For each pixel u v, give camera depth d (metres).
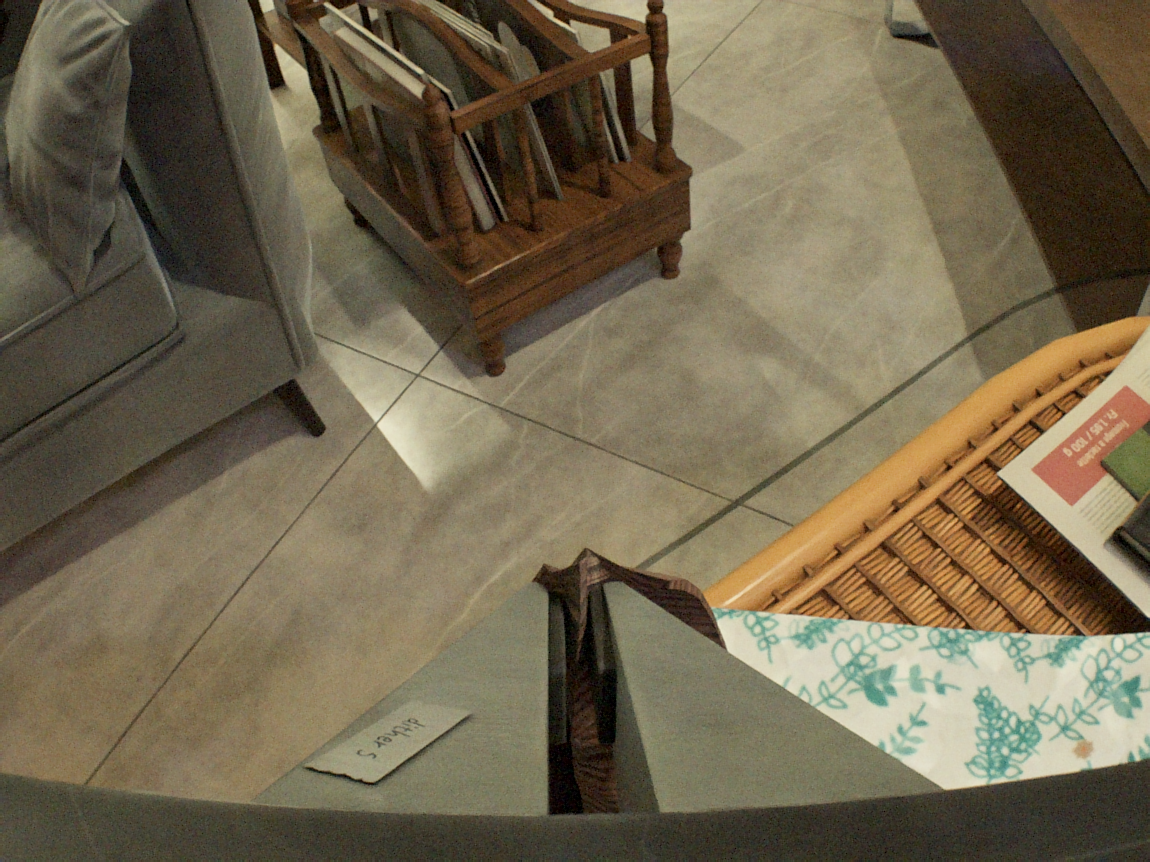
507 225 1.158
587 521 1.109
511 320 1.191
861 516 0.499
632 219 1.196
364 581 1.089
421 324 1.339
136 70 0.814
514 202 1.185
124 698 1.018
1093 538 0.441
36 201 0.817
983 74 1.339
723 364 1.233
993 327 1.225
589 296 1.337
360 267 1.433
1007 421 0.534
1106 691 0.404
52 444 0.950
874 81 1.623
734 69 1.680
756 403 1.188
